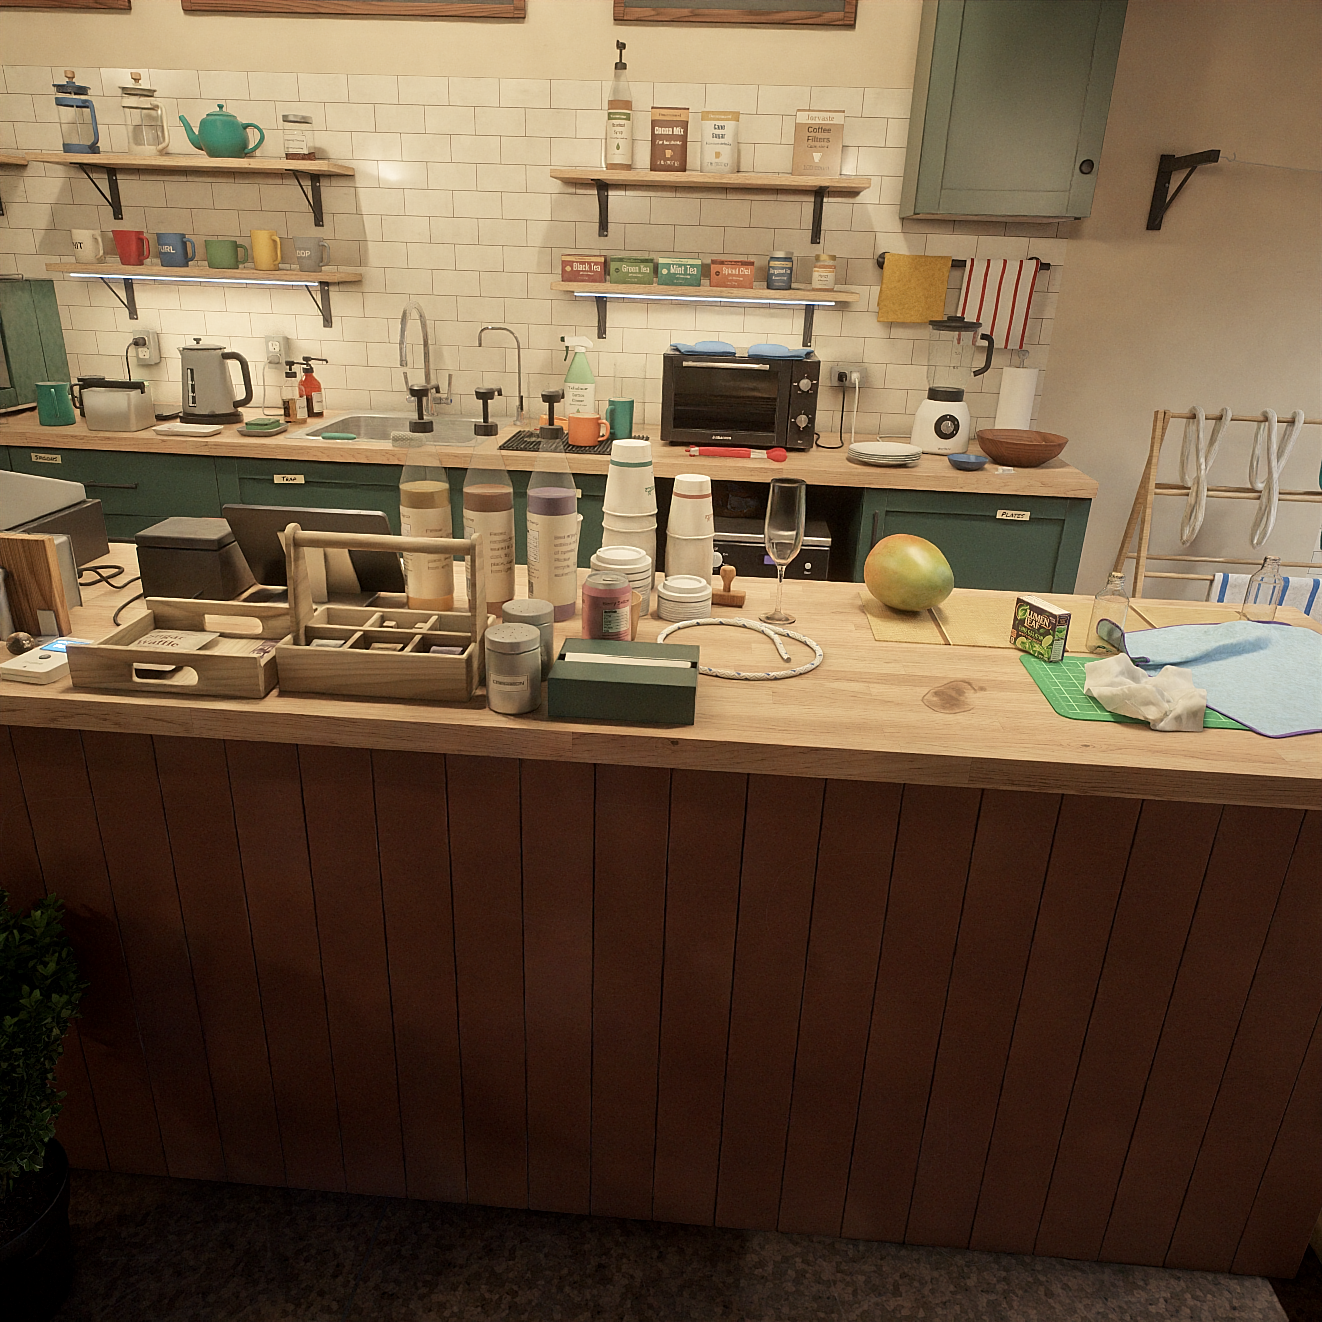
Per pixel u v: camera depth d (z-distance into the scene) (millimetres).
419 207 3123
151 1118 1625
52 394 2847
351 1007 1508
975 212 2715
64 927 1493
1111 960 1377
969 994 1415
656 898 1395
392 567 1559
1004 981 1403
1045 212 2672
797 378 2826
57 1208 1401
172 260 3066
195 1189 1652
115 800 1402
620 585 1317
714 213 3066
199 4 2944
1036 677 1377
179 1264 1531
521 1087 1541
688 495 1608
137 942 1493
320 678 1248
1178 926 1349
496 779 1344
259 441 2801
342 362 3316
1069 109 2584
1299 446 3189
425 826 1380
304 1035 1535
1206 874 1318
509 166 3061
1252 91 2846
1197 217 2973
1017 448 2759
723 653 1428
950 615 1606
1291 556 3318
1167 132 2898
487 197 3098
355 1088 1568
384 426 3283
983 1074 1466
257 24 2970
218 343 3324
